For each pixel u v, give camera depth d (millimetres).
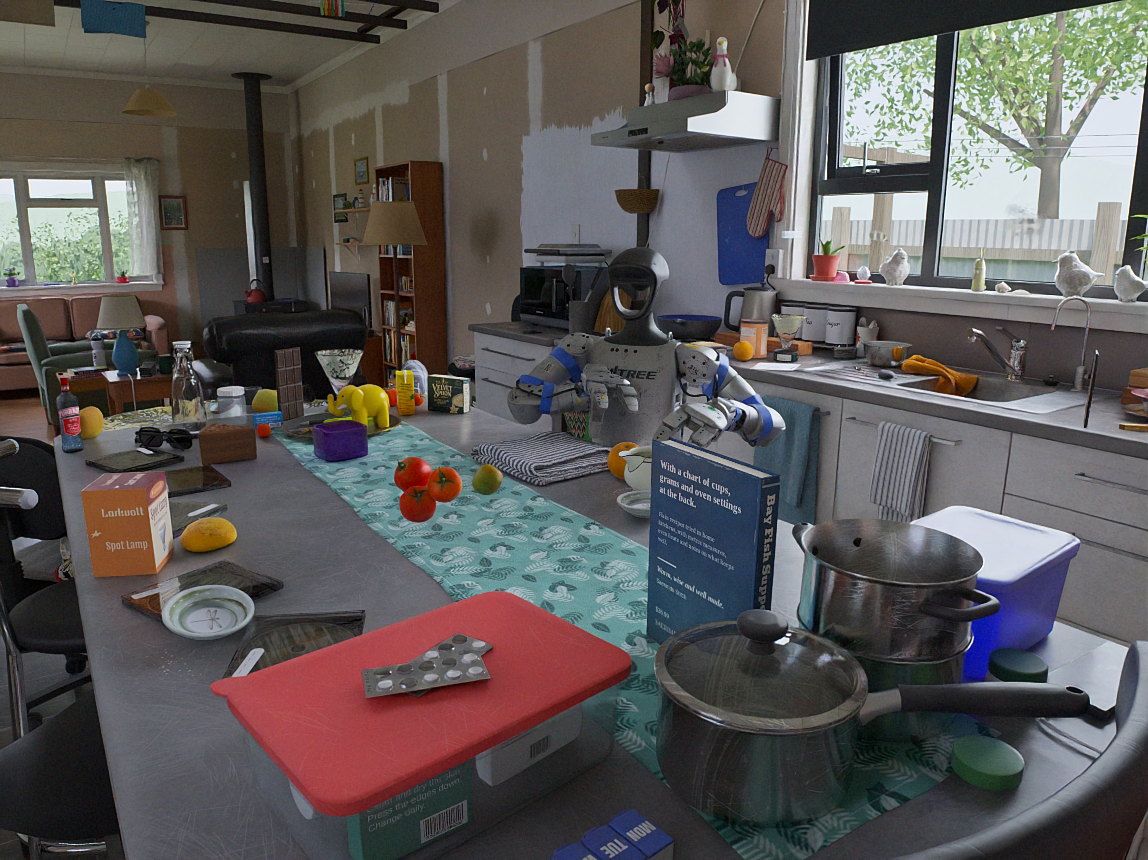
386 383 6300
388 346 6171
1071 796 474
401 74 5933
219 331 4275
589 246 3945
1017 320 2431
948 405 2034
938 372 2454
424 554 1111
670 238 3742
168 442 1655
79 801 1068
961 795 625
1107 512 1763
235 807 607
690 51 3151
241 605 909
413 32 5682
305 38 6203
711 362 1630
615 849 537
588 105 4120
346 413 1948
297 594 982
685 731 603
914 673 674
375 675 619
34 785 1082
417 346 5701
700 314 3644
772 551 726
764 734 564
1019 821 455
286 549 1125
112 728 702
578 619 924
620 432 1717
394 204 4788
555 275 3846
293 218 8583
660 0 3232
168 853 557
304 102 7876
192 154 7891
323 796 490
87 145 7354
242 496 1353
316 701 596
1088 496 1793
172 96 7681
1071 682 769
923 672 674
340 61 6877
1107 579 1779
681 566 815
